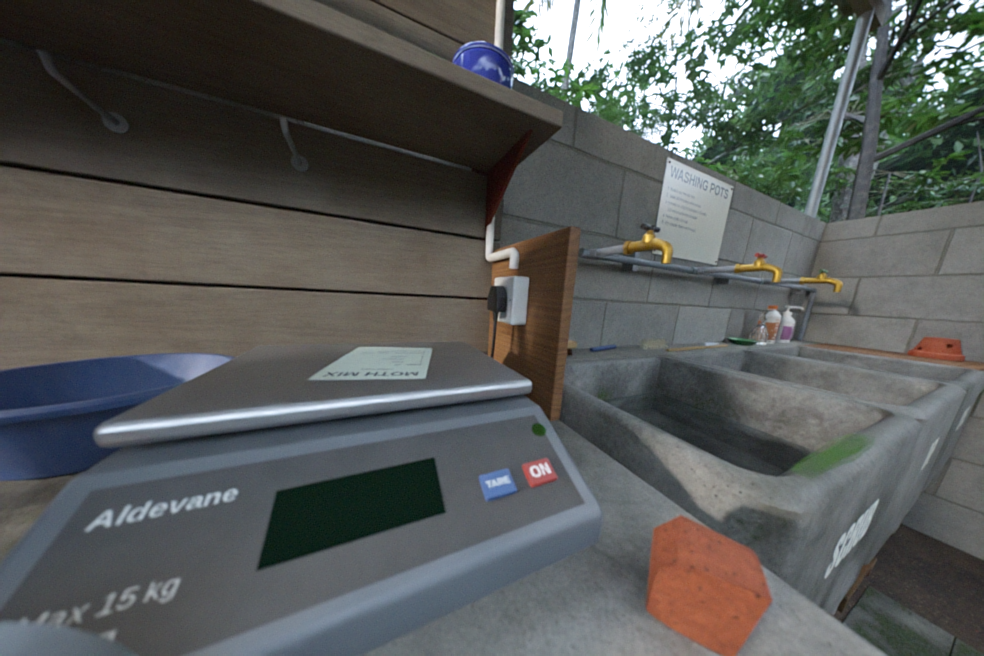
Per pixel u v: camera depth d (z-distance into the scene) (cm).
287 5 25.4
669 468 30.1
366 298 51.6
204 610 11.5
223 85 35.3
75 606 10.8
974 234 109.9
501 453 21.3
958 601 93.9
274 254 44.4
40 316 35.4
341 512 15.5
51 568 11.4
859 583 91.9
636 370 76.2
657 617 16.3
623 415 36.9
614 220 81.8
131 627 10.7
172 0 24.8
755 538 23.7
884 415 45.0
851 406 48.3
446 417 23.2
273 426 18.4
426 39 46.9
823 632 16.4
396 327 55.1
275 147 41.6
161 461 15.6
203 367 40.4
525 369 48.7
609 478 29.5
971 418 111.9
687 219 95.3
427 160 51.0
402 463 18.7
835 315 144.0
